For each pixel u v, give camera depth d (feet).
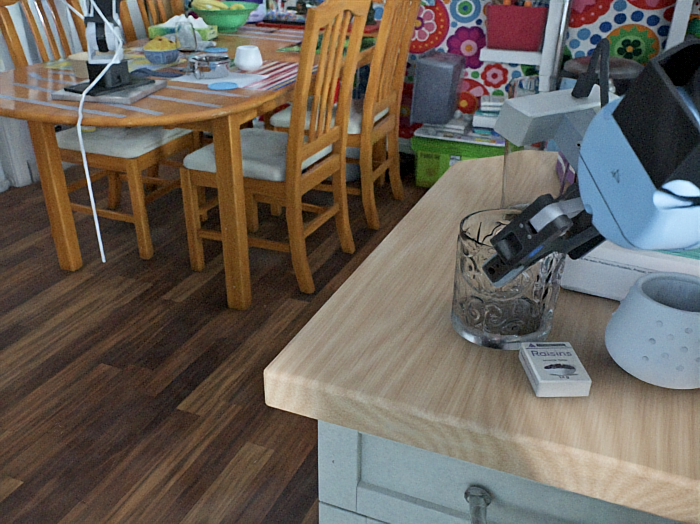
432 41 10.651
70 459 5.291
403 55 8.991
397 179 9.873
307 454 5.344
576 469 1.439
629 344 1.563
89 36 5.930
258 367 6.363
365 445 1.880
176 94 6.213
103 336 6.823
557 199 1.470
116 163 7.818
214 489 5.019
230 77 6.839
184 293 7.594
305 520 4.764
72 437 5.512
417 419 1.549
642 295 1.543
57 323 7.037
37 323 7.037
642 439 1.459
